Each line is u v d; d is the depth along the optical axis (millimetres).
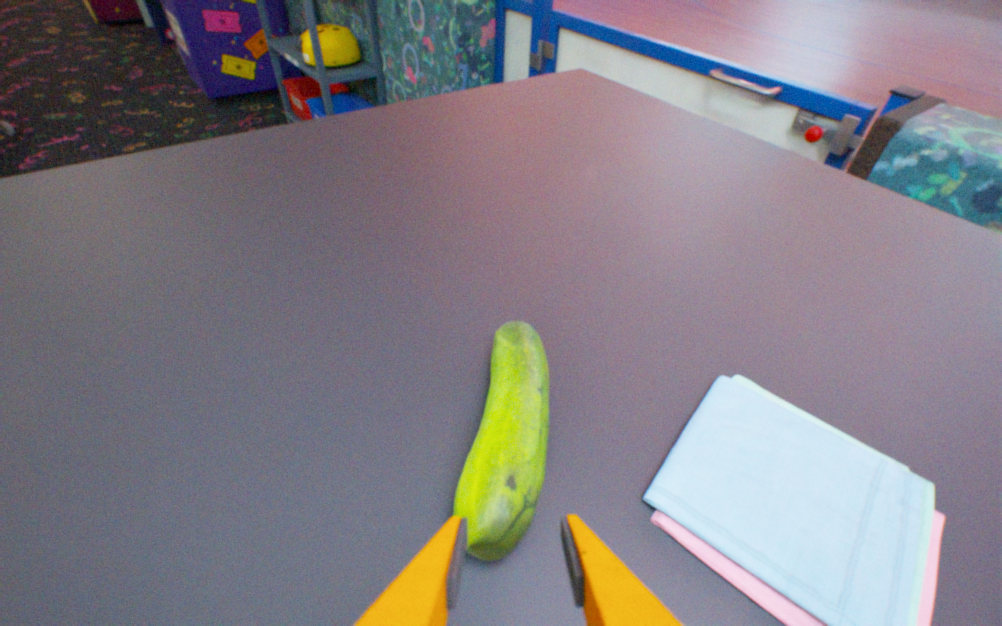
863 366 385
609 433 325
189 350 359
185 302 396
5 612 232
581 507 286
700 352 386
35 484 278
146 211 491
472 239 486
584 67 1553
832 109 1045
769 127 1176
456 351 373
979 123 845
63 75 3249
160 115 2855
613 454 314
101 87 3128
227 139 624
